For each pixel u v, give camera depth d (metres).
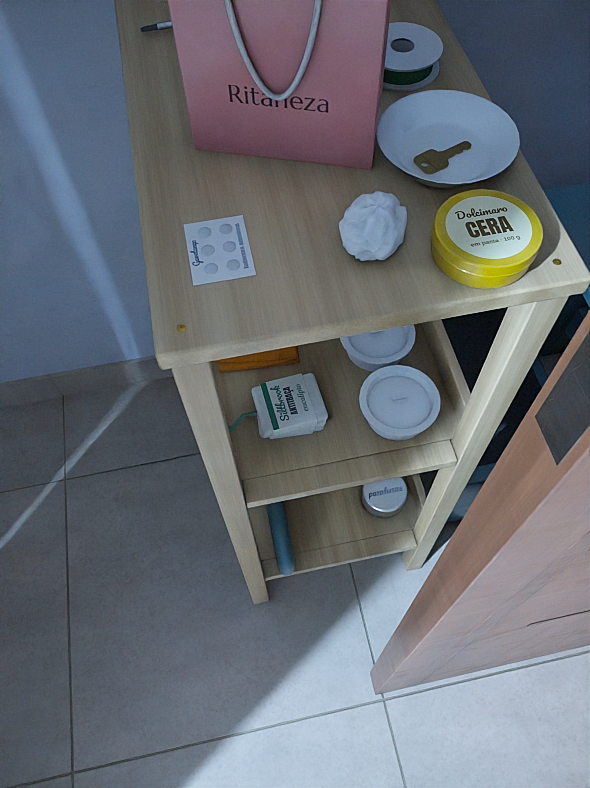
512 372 0.563
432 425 0.743
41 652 1.070
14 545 1.162
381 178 0.507
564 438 0.249
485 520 0.357
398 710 1.017
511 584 0.433
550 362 1.339
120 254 1.029
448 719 1.010
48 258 1.005
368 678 1.041
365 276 0.457
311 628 1.081
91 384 1.303
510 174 0.507
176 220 0.488
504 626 0.617
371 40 0.423
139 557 1.147
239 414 0.755
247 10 0.422
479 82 0.565
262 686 1.038
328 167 0.514
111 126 0.835
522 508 0.303
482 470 0.975
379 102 0.487
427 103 0.527
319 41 0.431
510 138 0.500
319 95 0.465
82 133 0.835
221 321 0.439
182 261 0.467
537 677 1.038
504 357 0.547
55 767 0.986
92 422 1.286
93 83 0.781
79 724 1.015
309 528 1.014
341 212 0.489
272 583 1.120
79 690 1.039
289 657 1.059
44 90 0.776
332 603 1.101
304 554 0.993
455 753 0.986
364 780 0.970
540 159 1.042
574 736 0.995
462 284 0.452
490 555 0.360
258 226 0.483
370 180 0.506
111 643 1.075
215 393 0.491
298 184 0.505
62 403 1.310
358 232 0.440
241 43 0.437
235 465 0.610
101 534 1.169
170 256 0.469
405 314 0.443
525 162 0.513
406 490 1.011
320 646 1.067
